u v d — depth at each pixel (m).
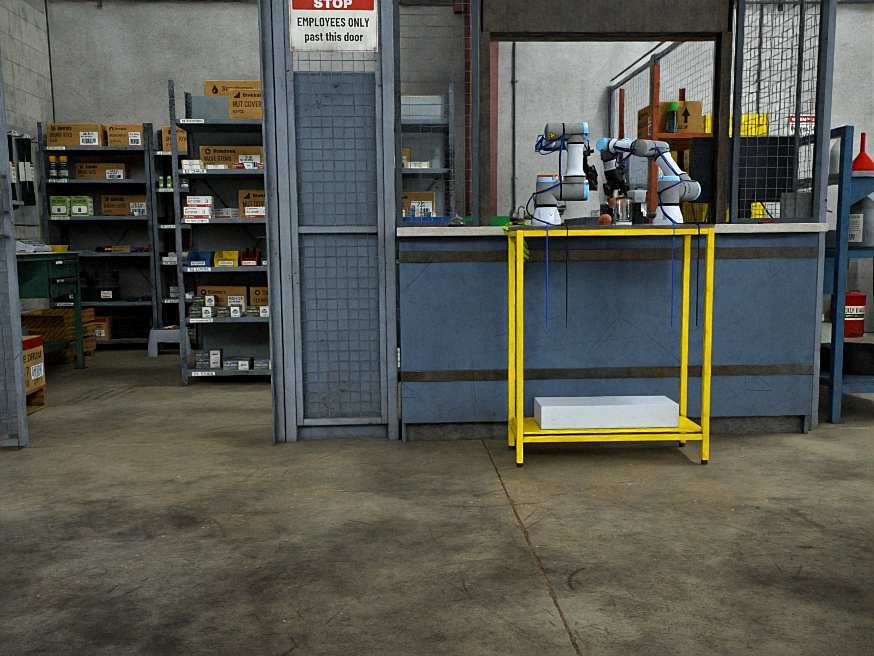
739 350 3.998
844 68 8.059
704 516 2.891
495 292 3.897
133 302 7.459
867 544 2.624
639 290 3.936
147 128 7.304
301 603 2.226
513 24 3.903
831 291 5.521
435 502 3.068
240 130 5.772
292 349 3.956
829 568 2.436
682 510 2.956
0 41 6.698
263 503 3.079
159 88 7.708
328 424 4.016
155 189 7.354
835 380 4.291
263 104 3.795
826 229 3.885
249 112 5.497
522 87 7.899
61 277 6.363
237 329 6.055
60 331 6.645
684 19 3.947
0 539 2.746
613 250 3.902
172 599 2.263
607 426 3.574
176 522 2.883
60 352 6.663
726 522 2.829
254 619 2.136
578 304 3.927
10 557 2.587
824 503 3.026
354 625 2.095
